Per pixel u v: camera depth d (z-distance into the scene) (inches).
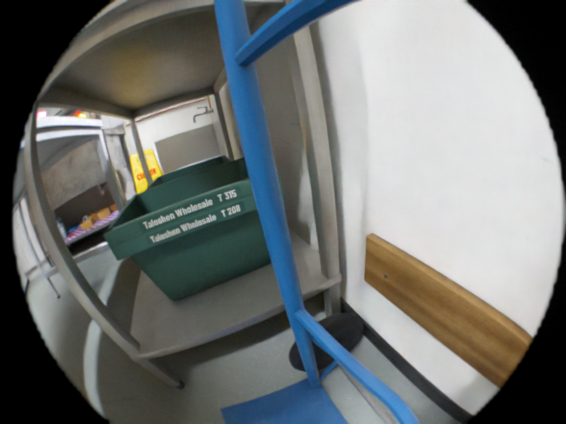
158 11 6.41
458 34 4.21
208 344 22.66
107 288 34.14
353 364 6.70
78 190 43.07
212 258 18.80
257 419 13.37
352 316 16.57
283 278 8.77
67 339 18.34
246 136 6.26
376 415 11.92
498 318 5.74
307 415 13.40
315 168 14.44
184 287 18.74
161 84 25.97
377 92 10.16
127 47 10.30
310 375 14.08
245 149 6.52
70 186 41.05
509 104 3.87
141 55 13.33
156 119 67.30
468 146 6.66
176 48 15.50
